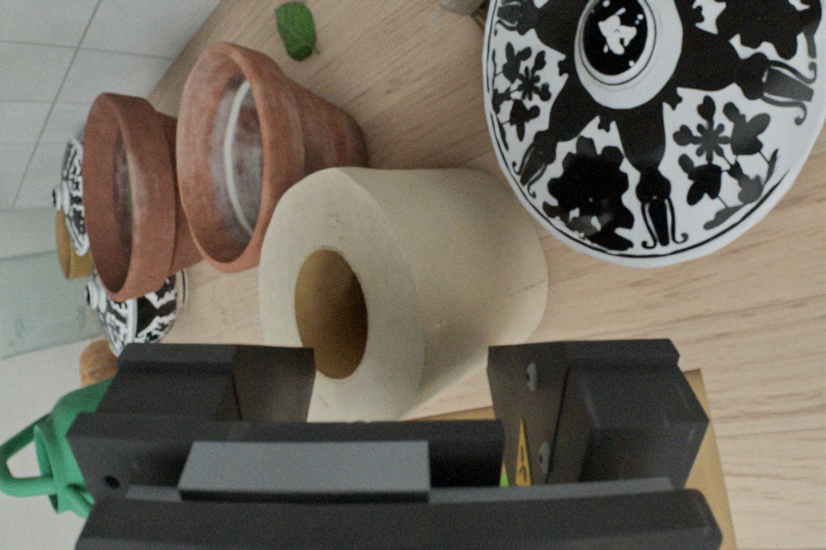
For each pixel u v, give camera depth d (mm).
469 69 249
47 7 324
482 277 187
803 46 107
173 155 310
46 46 365
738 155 118
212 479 73
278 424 82
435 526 68
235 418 99
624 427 88
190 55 432
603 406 91
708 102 118
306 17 321
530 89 150
